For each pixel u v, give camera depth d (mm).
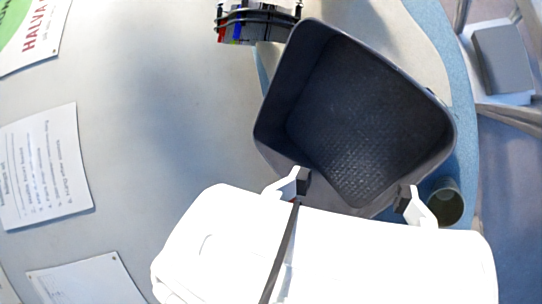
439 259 53
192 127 383
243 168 453
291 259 76
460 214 112
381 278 58
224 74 442
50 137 178
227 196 116
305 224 92
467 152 131
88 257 199
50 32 146
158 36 335
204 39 411
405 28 156
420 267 55
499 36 210
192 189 370
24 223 103
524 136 266
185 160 367
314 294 61
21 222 97
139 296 244
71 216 195
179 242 86
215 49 429
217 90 427
